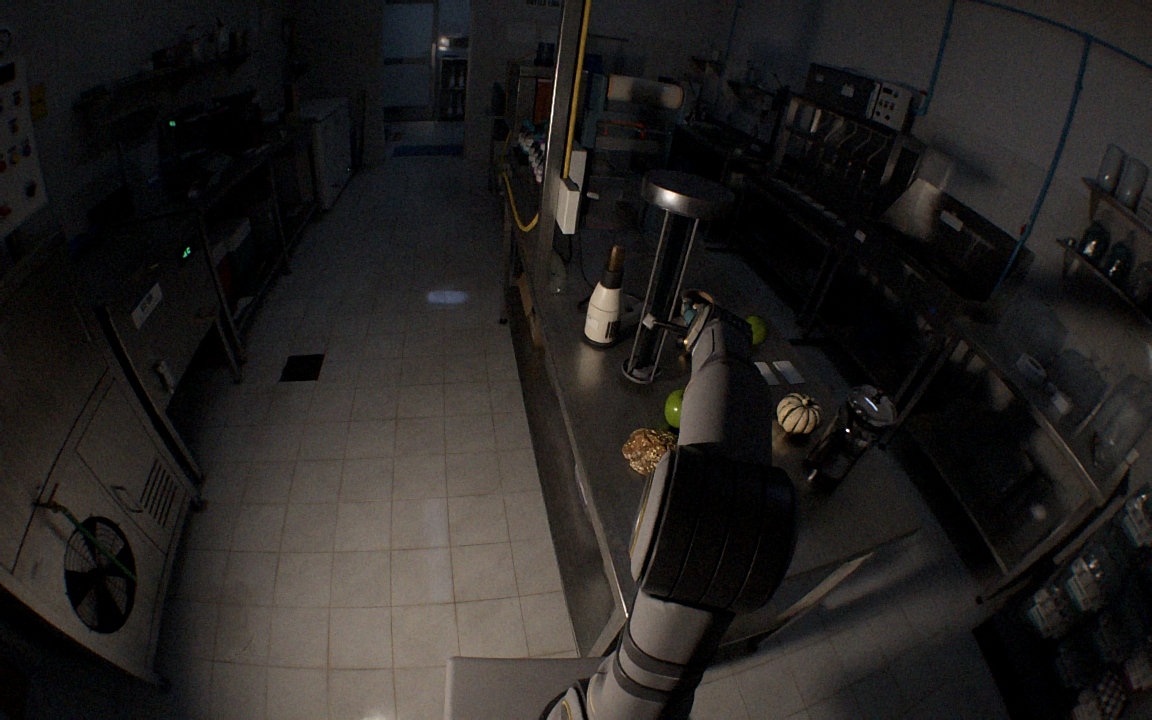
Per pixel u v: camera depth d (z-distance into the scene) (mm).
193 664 954
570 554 1286
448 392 2035
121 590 796
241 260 2196
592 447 845
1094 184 967
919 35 1851
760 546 208
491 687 500
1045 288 1492
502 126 3526
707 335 440
